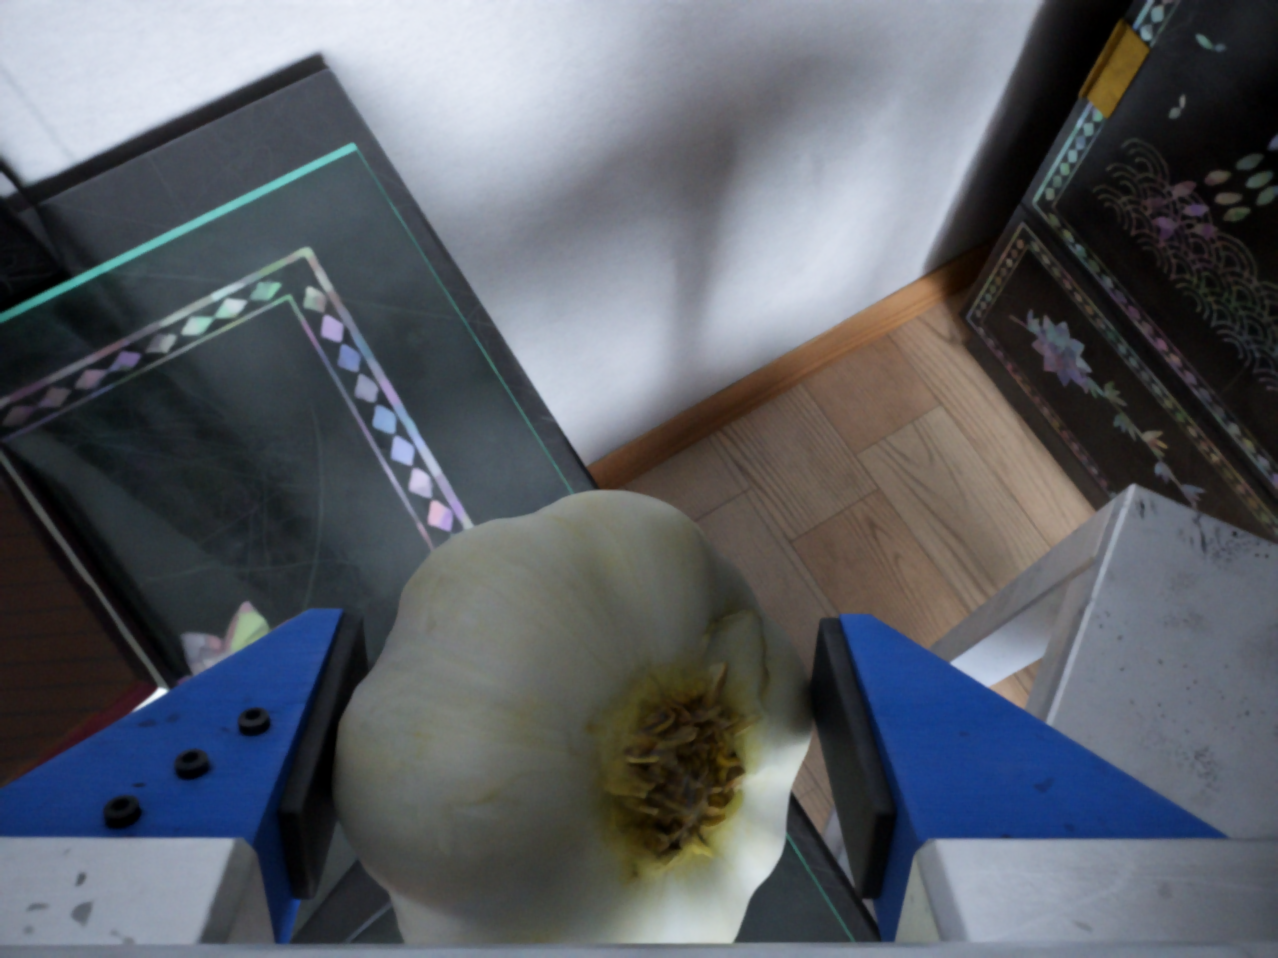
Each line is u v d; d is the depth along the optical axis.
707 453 1.156
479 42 0.516
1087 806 0.089
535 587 0.093
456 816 0.088
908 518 1.132
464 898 0.091
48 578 0.336
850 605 1.100
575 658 0.093
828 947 0.062
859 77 0.737
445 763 0.088
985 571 1.112
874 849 0.093
